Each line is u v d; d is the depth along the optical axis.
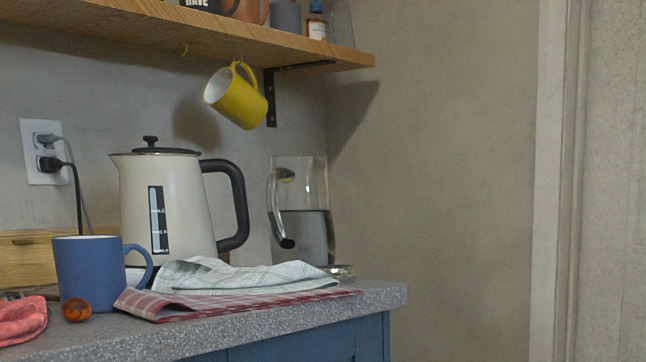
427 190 1.581
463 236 1.548
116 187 1.293
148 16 1.068
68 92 1.197
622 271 1.431
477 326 1.576
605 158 1.403
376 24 1.571
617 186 1.400
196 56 1.396
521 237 1.462
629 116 1.357
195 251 1.090
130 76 1.286
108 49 1.245
